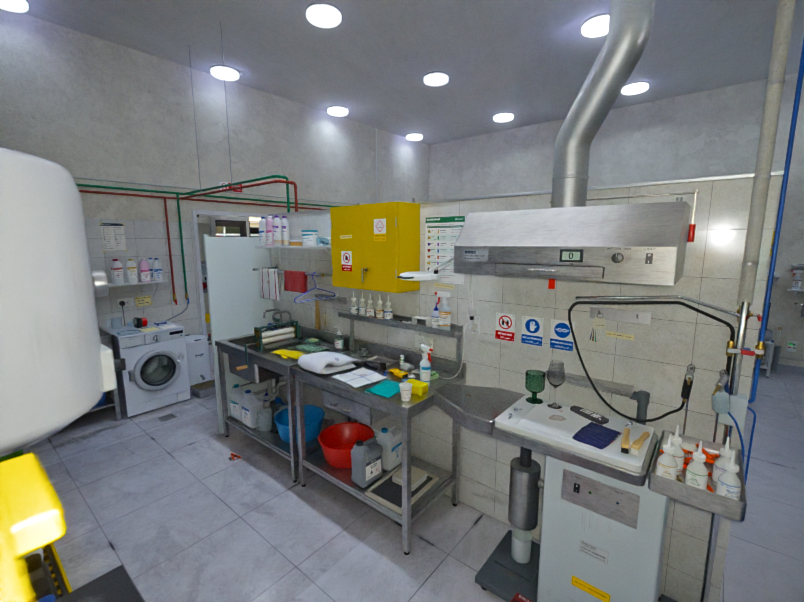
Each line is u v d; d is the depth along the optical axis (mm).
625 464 1414
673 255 1331
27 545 178
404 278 1752
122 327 4122
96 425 3714
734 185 1533
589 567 1608
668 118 5590
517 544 1995
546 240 1619
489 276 2264
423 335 2635
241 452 3228
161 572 2059
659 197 1694
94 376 841
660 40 3958
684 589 1819
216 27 3683
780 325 5105
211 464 3056
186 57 4280
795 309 4996
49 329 729
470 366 2424
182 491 2726
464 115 6302
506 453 2337
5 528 173
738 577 2014
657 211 1435
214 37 3863
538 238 1647
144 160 4267
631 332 1828
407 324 2503
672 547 1829
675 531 1813
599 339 1893
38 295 709
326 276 3218
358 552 2186
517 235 1717
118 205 4124
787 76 4789
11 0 3169
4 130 3426
